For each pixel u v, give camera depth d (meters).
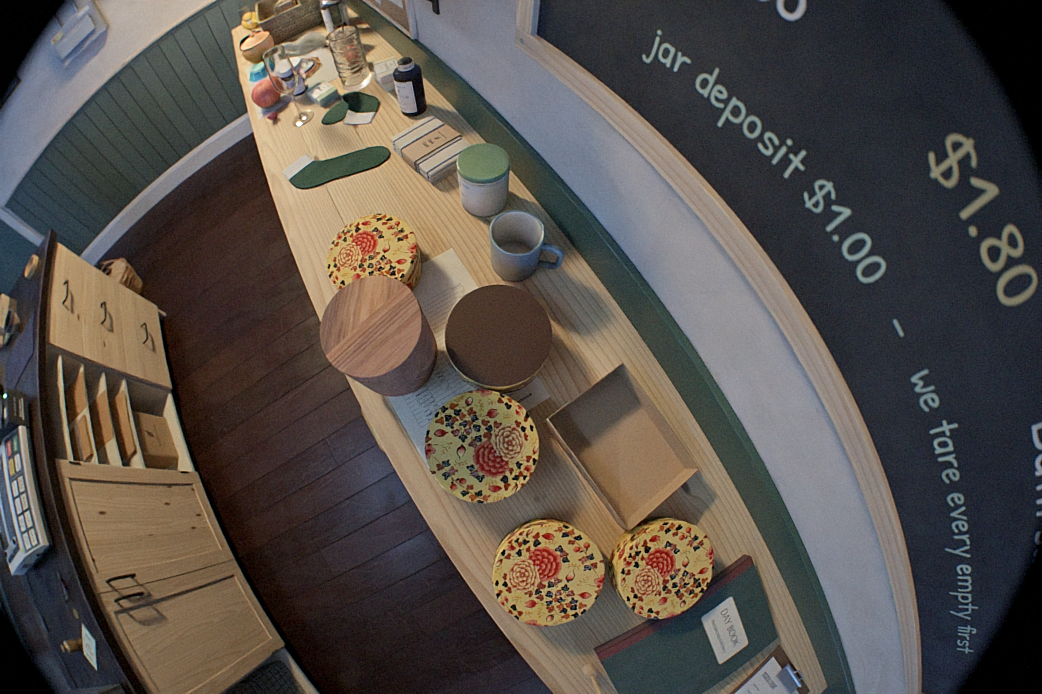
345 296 0.447
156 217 1.737
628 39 0.284
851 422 0.272
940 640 0.146
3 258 0.887
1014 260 0.074
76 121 0.855
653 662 0.454
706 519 0.541
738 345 0.427
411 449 0.561
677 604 0.450
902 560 0.225
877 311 0.213
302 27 0.864
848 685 0.343
